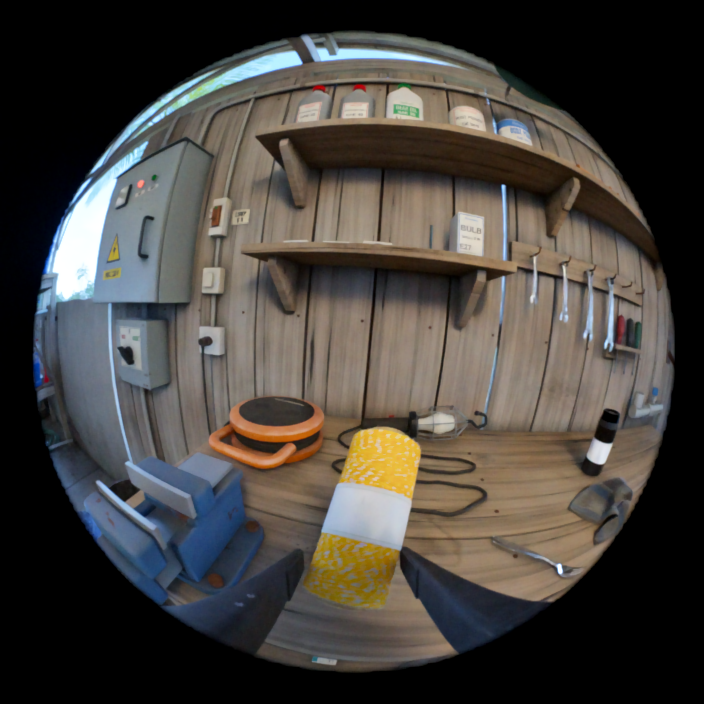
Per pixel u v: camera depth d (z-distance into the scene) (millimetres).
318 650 125
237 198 693
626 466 371
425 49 629
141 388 839
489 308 645
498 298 636
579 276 562
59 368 1105
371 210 649
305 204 670
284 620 164
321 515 352
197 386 815
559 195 472
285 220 685
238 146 649
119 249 605
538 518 315
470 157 485
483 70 621
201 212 716
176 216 612
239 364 774
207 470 268
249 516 324
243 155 666
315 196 662
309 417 534
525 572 209
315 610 186
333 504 132
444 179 604
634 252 503
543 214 570
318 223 675
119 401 921
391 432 152
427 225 634
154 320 728
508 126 421
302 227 682
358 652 126
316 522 336
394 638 147
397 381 712
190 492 193
